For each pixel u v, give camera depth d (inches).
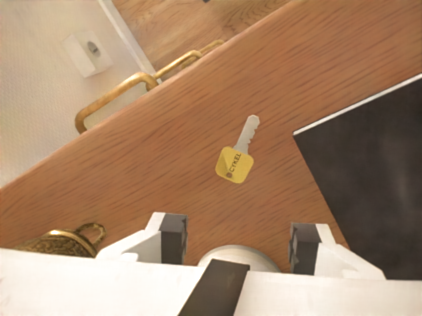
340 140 9.17
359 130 8.99
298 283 3.94
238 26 39.51
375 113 8.77
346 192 9.67
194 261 12.00
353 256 5.02
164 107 10.14
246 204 10.83
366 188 9.52
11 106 22.23
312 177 10.11
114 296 3.65
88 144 11.05
